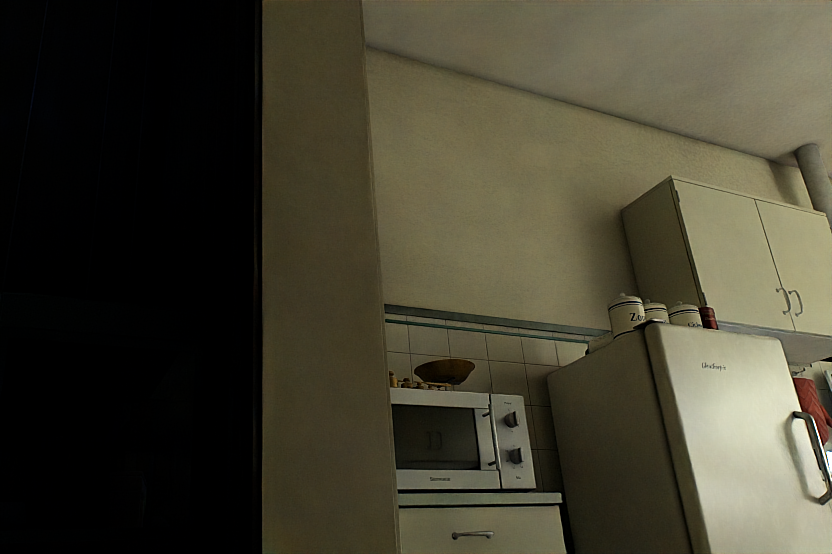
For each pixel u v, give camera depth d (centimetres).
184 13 231.7
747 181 380.5
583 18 291.1
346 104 140.4
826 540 215.4
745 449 215.3
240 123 136.3
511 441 203.6
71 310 115.7
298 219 125.2
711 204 305.8
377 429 116.2
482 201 289.6
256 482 105.2
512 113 318.7
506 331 268.8
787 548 207.0
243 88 137.7
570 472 243.6
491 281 275.2
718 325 282.0
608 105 343.1
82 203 216.1
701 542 195.6
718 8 292.3
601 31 298.5
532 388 263.0
